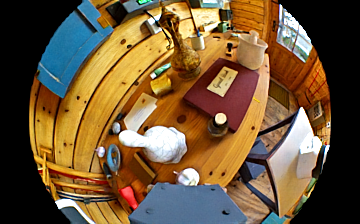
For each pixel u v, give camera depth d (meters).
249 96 0.173
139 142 0.112
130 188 0.191
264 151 0.473
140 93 0.348
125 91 0.351
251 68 0.204
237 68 0.213
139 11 0.115
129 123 0.302
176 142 0.170
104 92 0.268
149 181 0.190
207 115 0.211
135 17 0.155
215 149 0.184
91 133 0.275
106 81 0.252
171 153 0.154
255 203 0.418
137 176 0.205
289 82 0.585
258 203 0.394
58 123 0.100
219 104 0.194
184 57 0.202
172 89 0.276
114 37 0.166
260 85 0.193
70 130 0.165
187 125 0.229
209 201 0.053
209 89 0.217
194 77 0.280
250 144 0.158
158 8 0.171
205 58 0.308
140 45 0.272
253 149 0.525
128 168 0.235
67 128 0.149
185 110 0.247
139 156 0.231
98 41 0.099
